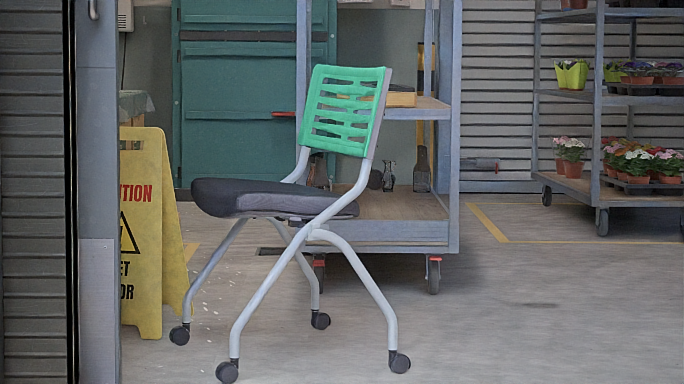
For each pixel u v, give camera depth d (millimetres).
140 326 3830
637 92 6011
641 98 5920
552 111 7806
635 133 7825
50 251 2899
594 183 5908
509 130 7816
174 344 3764
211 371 3452
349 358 3610
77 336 3048
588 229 6303
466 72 7776
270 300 4438
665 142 7833
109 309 3097
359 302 4417
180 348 3715
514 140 7822
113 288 3092
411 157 7901
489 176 7844
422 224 4528
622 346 3792
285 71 7259
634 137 7836
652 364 3577
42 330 2917
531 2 7737
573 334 3947
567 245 5772
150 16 7796
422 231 4533
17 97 2862
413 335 3910
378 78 3443
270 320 4109
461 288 4696
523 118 7809
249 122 7287
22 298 2909
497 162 7769
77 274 3041
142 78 7834
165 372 3438
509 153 7830
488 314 4235
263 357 3614
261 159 7309
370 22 7813
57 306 2912
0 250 2867
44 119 2868
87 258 3083
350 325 4045
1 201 2886
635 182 6072
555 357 3646
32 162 2877
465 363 3565
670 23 7766
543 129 7817
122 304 3850
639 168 6064
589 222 6564
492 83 7785
